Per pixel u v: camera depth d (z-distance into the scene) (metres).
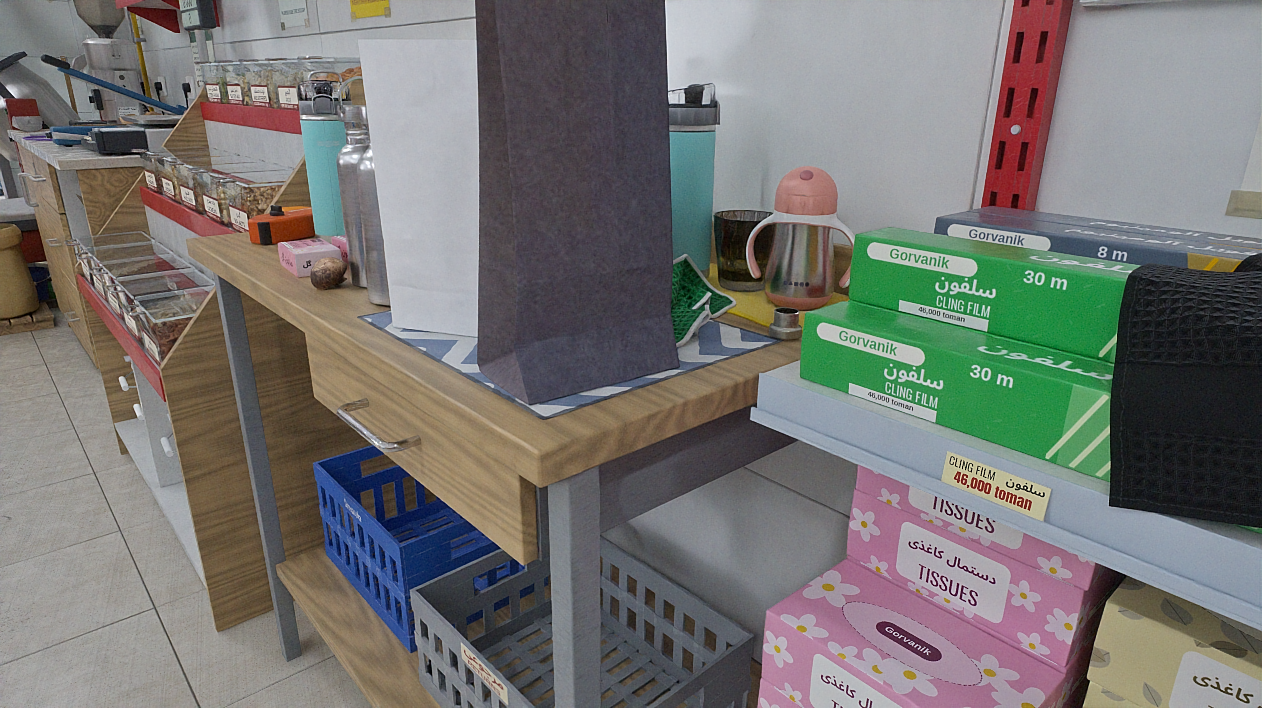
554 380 0.619
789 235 0.835
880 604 0.639
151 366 1.464
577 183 0.594
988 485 0.442
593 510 0.593
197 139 2.252
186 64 3.043
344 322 0.814
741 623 1.250
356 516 1.280
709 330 0.800
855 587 0.660
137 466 2.069
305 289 0.940
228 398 1.484
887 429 0.488
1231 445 0.360
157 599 1.690
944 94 0.816
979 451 0.444
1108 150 0.712
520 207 0.572
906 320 0.521
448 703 1.093
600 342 0.644
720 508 1.227
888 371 0.497
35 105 3.400
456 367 0.688
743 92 1.014
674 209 0.934
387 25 1.715
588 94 0.581
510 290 0.641
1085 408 0.412
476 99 0.682
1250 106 0.629
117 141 2.199
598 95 0.585
